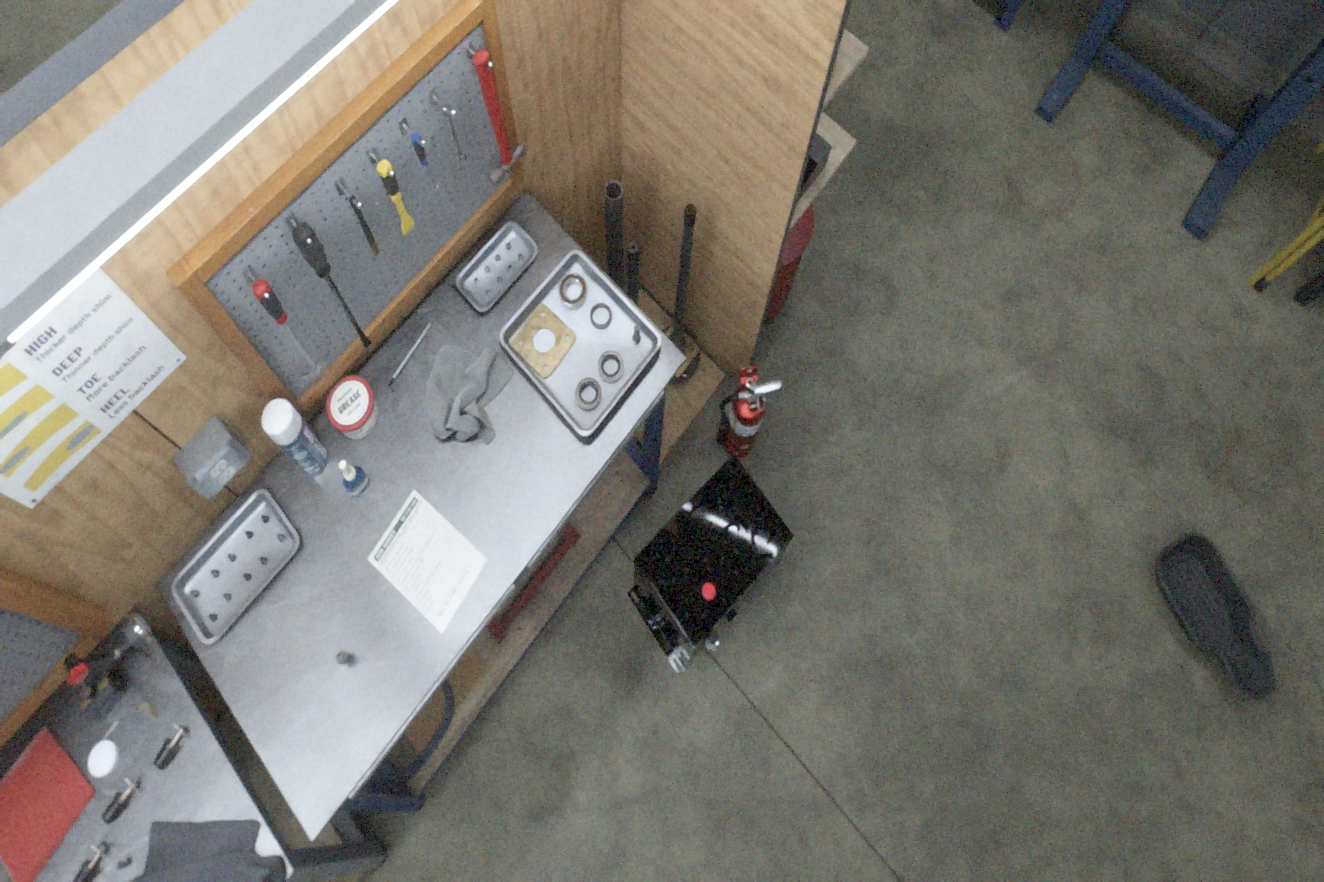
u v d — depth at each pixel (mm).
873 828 2403
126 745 1692
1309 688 2542
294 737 1696
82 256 865
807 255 3142
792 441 2858
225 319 1510
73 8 3645
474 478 1905
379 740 1693
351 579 1818
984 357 2975
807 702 2535
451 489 1895
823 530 2738
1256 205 3217
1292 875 2352
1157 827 2400
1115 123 3372
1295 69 3243
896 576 2679
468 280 2102
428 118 1695
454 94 1723
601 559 2706
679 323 2701
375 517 1871
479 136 1875
